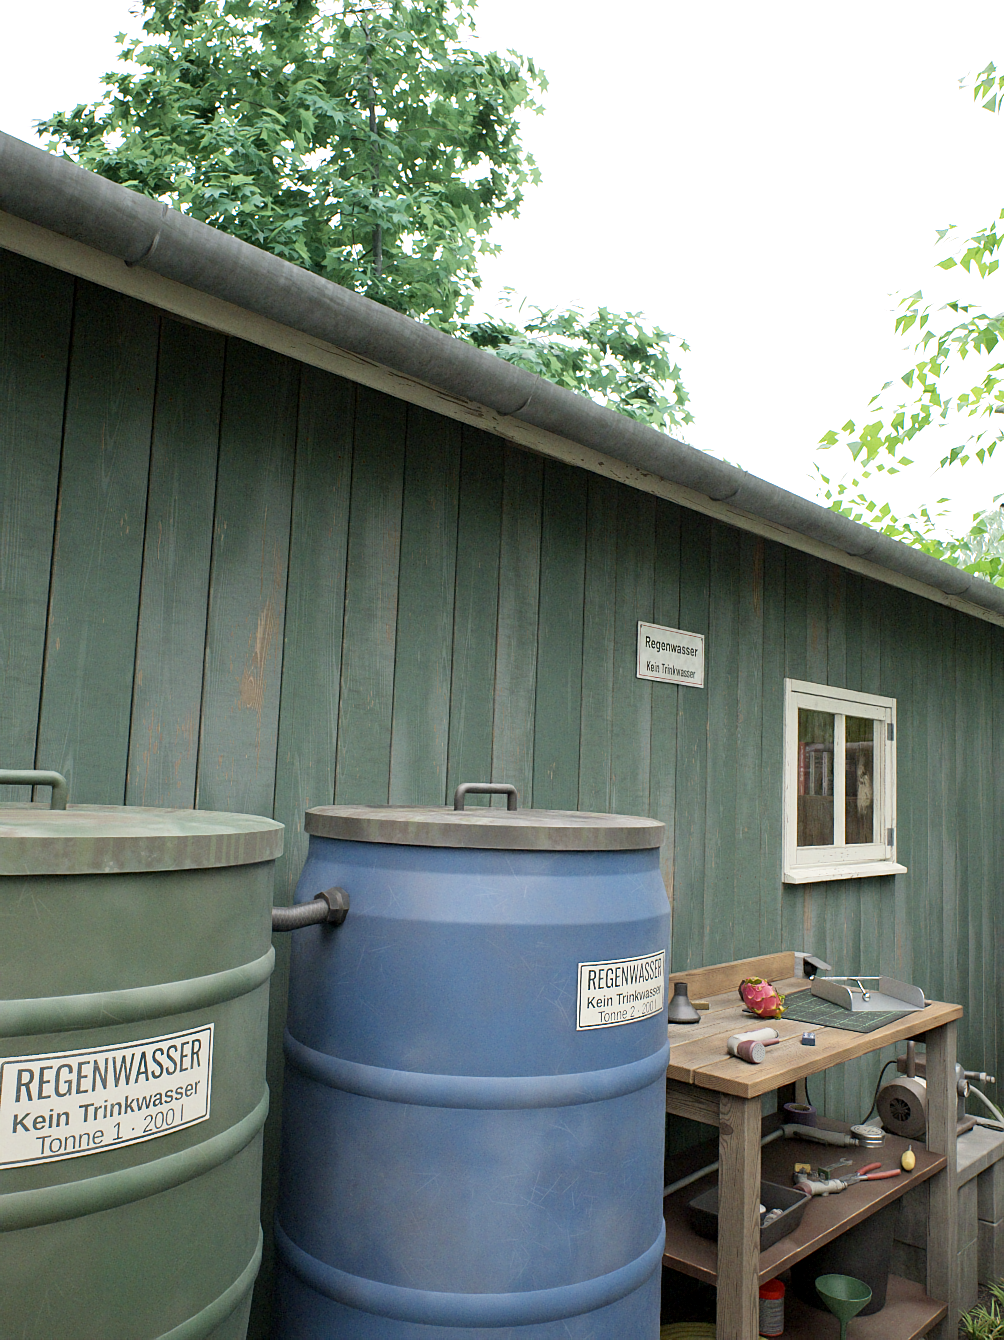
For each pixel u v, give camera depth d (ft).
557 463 7.929
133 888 3.036
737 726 9.679
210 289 4.650
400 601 6.721
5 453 4.949
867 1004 8.565
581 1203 4.486
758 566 10.085
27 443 5.027
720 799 9.401
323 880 4.876
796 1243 6.761
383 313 5.163
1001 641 15.079
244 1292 3.414
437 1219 4.360
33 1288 2.787
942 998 12.929
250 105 32.834
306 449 6.229
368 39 33.279
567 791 7.848
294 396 6.177
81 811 3.806
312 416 6.271
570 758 7.890
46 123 27.061
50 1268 2.815
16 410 4.995
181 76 32.993
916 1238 9.277
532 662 7.623
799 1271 8.338
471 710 7.145
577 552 8.059
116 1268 2.933
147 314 5.511
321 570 6.271
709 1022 7.775
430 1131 4.400
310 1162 4.674
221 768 5.714
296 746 6.084
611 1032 4.635
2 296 4.970
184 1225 3.126
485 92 30.865
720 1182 6.334
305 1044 4.802
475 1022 4.432
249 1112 3.482
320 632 6.245
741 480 7.640
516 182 33.637
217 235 4.489
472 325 31.819
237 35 27.861
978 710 14.282
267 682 5.954
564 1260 4.429
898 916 12.084
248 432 5.934
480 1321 4.302
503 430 6.311
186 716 5.577
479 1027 4.430
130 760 5.338
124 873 3.020
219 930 3.302
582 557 8.101
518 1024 4.450
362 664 6.469
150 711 5.427
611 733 8.290
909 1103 9.566
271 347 5.124
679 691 8.999
